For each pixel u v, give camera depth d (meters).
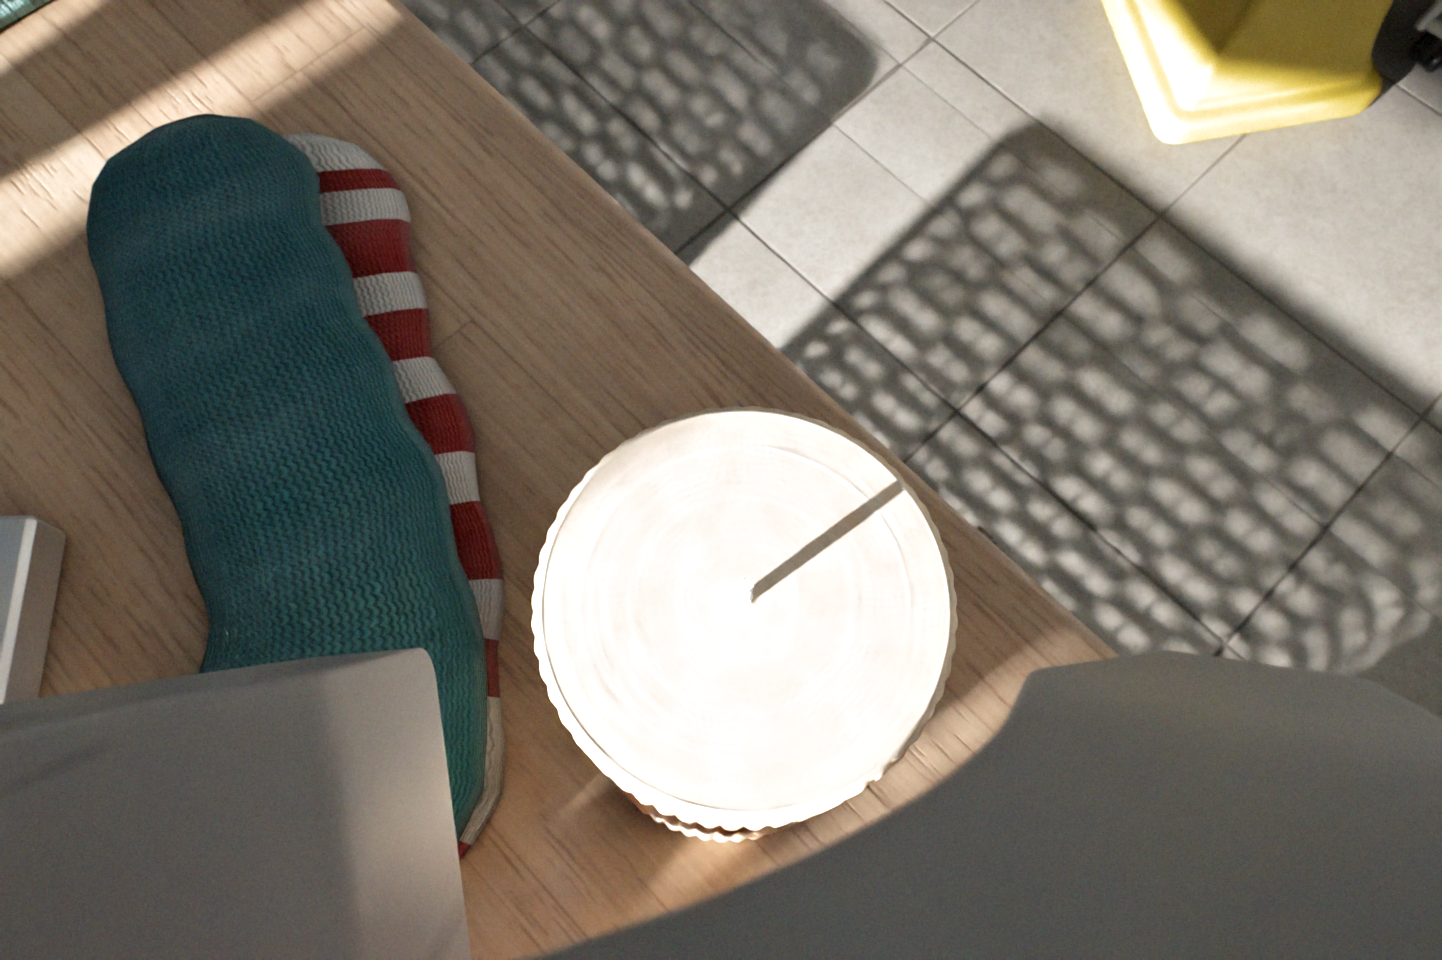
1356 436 1.283
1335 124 1.439
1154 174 1.403
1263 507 1.249
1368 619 1.206
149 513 0.270
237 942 0.076
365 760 0.091
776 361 0.290
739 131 1.407
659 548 0.166
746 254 1.343
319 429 0.254
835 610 0.164
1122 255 1.360
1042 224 1.372
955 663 0.263
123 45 0.318
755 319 1.312
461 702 0.234
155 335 0.268
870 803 0.251
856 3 1.484
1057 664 0.264
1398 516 1.250
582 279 0.297
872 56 1.454
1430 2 1.512
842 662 0.161
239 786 0.076
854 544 0.168
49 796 0.064
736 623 0.163
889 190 1.382
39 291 0.290
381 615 0.241
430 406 0.274
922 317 1.321
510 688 0.257
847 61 1.450
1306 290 1.351
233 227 0.272
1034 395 1.289
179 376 0.262
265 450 0.253
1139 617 1.198
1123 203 1.387
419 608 0.242
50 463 0.273
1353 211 1.393
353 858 0.087
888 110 1.425
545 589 0.164
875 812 0.250
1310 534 1.239
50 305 0.288
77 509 0.269
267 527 0.250
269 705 0.079
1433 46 1.437
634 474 0.171
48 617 0.257
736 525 0.168
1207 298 1.342
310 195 0.280
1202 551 1.228
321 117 0.312
